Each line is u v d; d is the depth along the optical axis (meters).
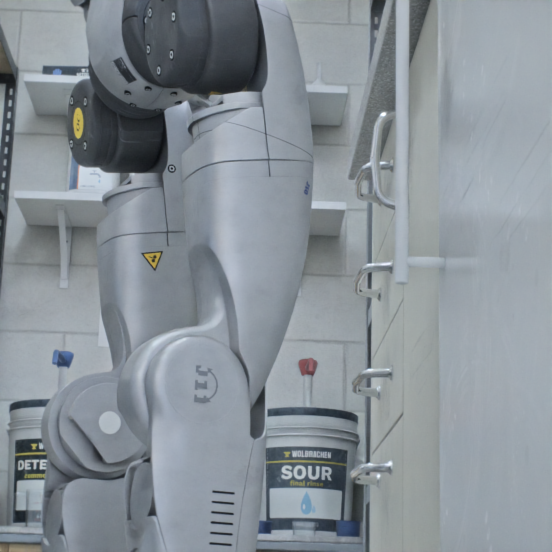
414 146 1.631
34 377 3.924
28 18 4.224
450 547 1.130
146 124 1.325
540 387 0.815
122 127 1.314
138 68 1.217
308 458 3.582
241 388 1.057
